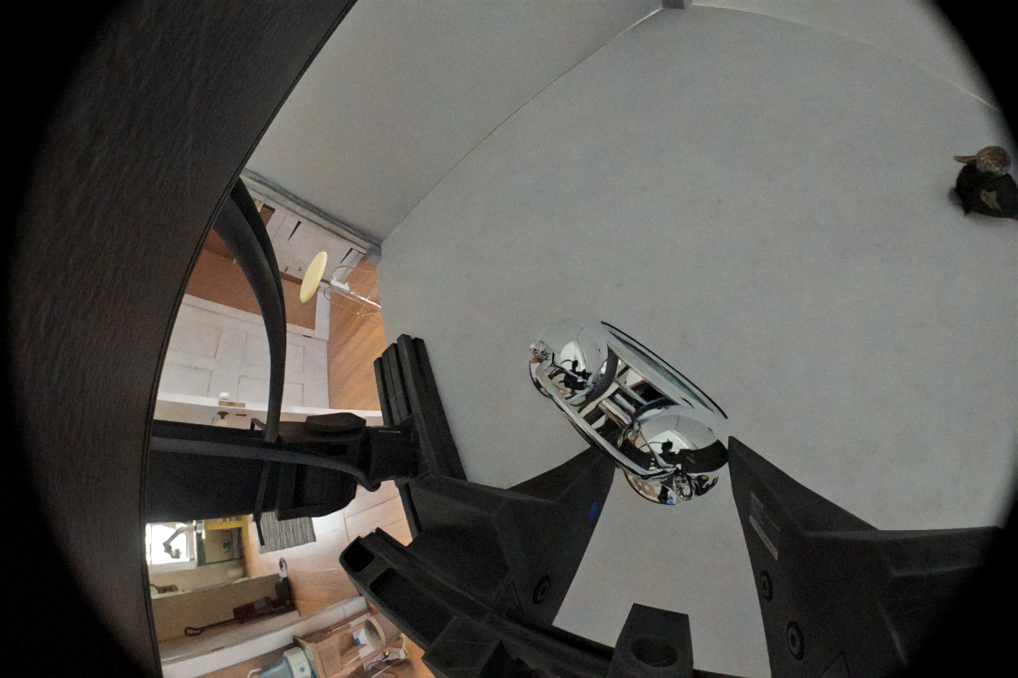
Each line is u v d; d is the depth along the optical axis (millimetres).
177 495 83
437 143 446
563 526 66
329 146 363
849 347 142
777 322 176
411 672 966
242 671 560
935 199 113
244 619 1458
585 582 187
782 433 154
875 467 111
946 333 99
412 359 332
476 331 333
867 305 140
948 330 99
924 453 93
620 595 170
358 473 181
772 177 202
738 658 109
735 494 72
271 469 132
